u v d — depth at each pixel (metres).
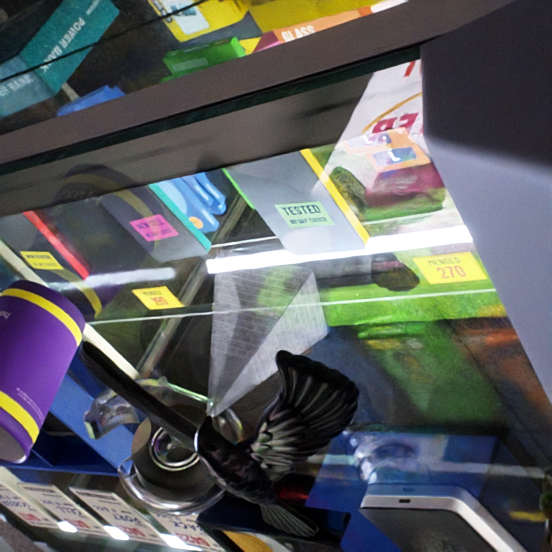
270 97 0.370
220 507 0.722
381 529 0.628
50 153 0.473
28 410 0.537
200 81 0.418
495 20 0.058
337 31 0.371
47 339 0.555
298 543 0.668
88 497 0.871
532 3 0.057
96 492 0.849
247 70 0.396
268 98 0.371
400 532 0.619
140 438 0.582
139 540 0.913
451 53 0.056
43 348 0.552
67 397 0.663
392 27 0.346
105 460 0.722
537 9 0.055
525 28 0.052
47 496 0.923
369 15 0.364
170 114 0.412
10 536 3.315
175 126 0.405
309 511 0.673
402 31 0.339
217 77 0.410
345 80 0.344
